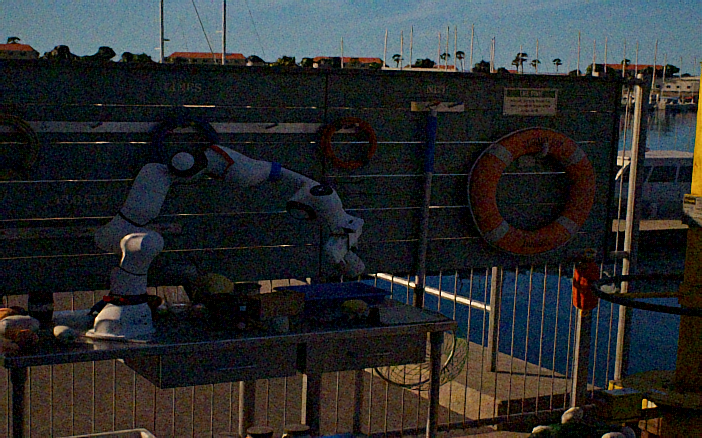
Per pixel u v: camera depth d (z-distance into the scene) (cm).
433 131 459.6
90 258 412.2
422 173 468.0
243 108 429.3
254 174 376.6
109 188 411.4
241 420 461.8
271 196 439.9
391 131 458.8
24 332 349.6
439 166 471.1
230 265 436.8
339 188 452.4
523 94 483.4
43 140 398.5
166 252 424.7
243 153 432.2
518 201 491.4
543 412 529.9
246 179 376.4
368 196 458.7
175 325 386.3
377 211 461.5
